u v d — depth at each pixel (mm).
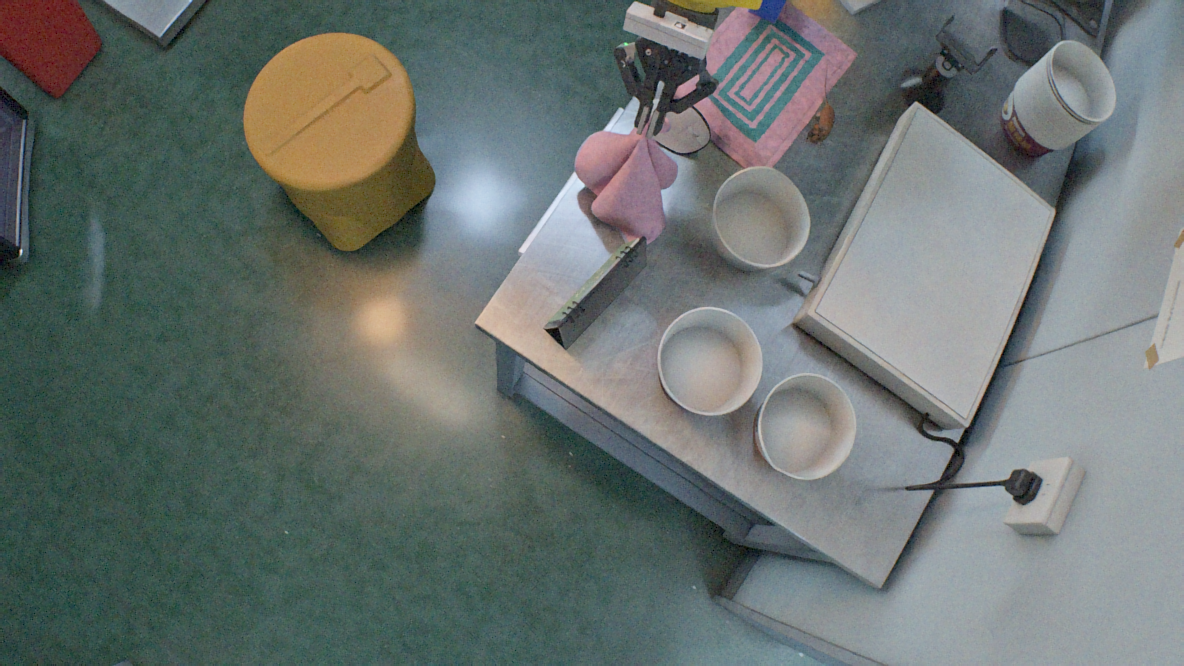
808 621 1294
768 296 1185
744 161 1228
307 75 1696
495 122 2103
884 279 1121
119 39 2159
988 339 1102
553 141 2093
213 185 2057
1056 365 1000
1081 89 1143
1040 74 1113
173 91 2119
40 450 1889
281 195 2052
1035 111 1142
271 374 1949
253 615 1814
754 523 1690
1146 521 628
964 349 1098
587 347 1164
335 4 2182
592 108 2116
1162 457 656
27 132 2024
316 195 1677
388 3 2183
